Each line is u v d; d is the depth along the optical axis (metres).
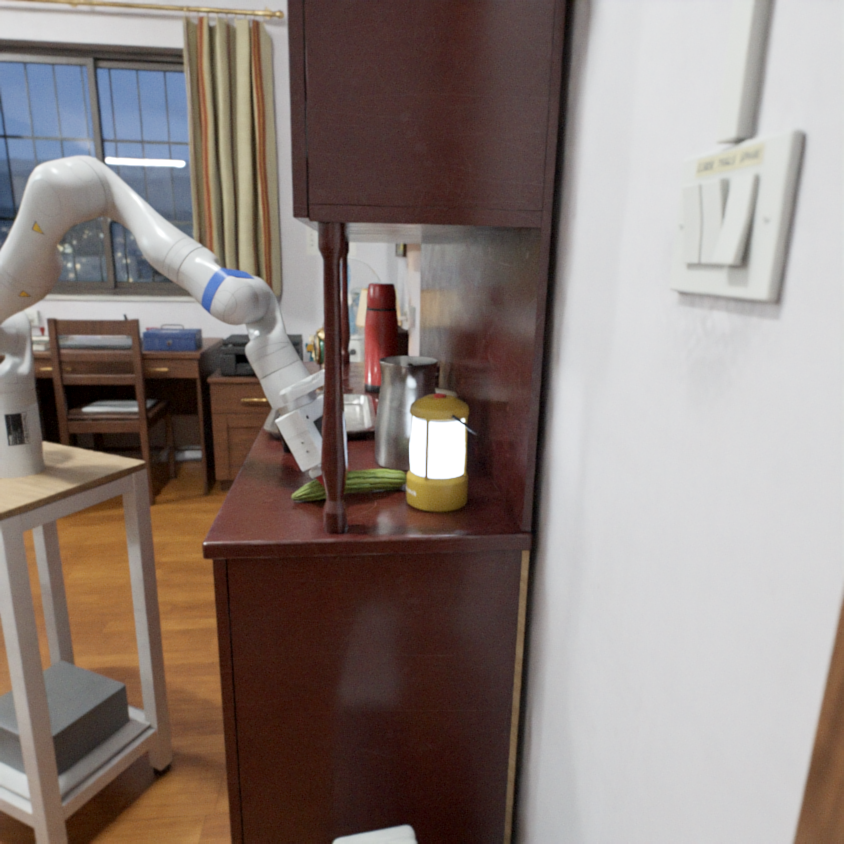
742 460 0.441
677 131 0.525
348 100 0.752
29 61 3.435
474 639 0.949
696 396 0.499
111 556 2.686
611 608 0.667
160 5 3.222
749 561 0.433
